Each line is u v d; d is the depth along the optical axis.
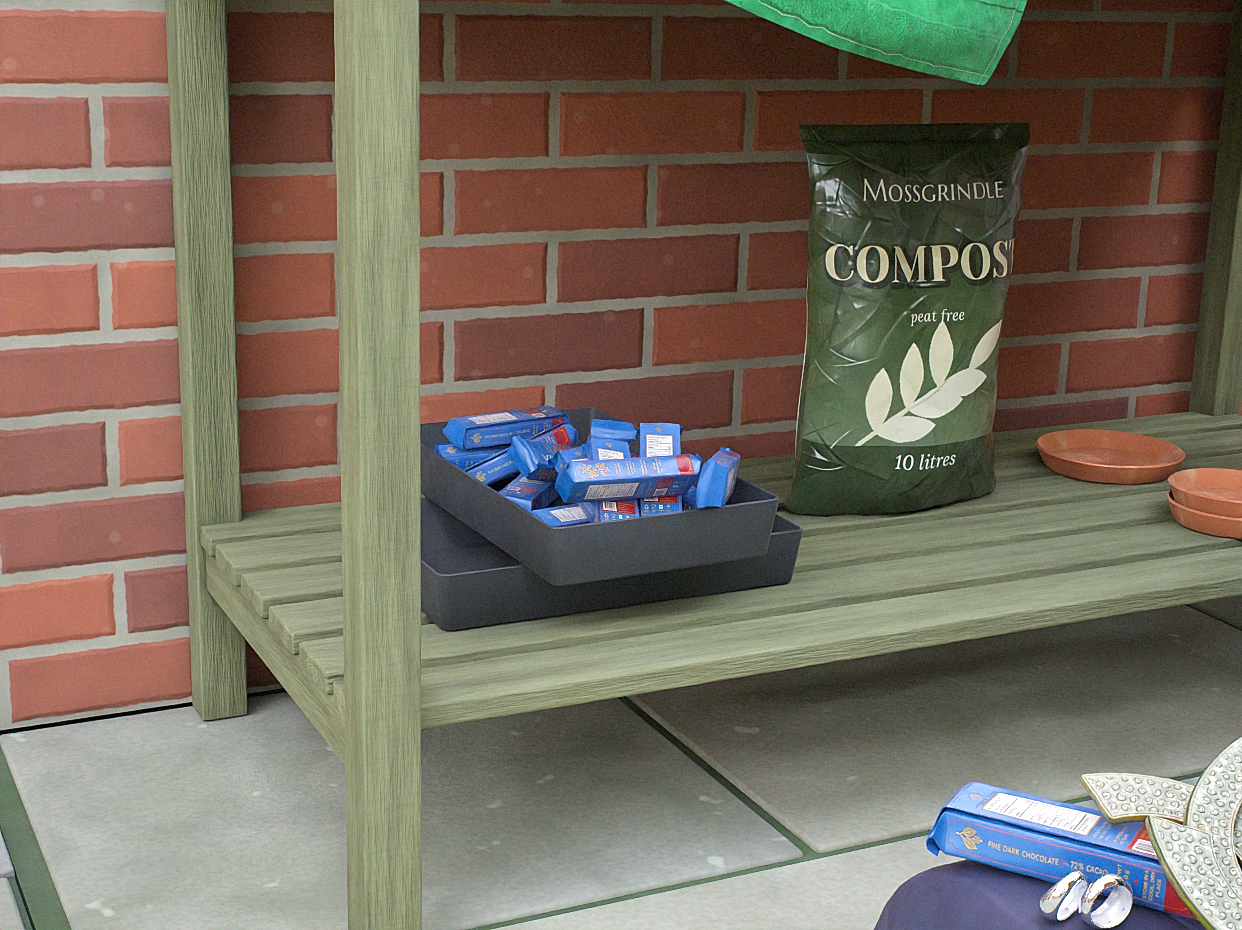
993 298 1.800
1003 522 1.834
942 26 1.349
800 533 1.619
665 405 2.006
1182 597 1.667
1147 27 2.162
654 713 1.858
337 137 1.242
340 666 1.423
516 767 1.727
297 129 1.753
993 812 0.724
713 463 1.473
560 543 1.438
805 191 2.015
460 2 1.791
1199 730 1.852
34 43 1.631
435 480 1.643
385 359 1.257
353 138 1.212
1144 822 0.724
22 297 1.681
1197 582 1.673
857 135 1.772
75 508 1.752
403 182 1.230
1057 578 1.672
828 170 1.746
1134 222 2.228
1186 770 1.764
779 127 1.981
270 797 1.653
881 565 1.694
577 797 1.670
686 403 2.017
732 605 1.579
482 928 1.452
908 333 1.776
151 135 1.695
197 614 1.778
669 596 1.581
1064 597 1.623
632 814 1.640
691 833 1.608
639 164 1.919
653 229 1.945
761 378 2.051
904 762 1.760
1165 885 0.691
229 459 1.747
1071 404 2.257
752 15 1.933
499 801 1.657
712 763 1.751
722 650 1.477
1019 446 2.121
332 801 1.648
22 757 1.719
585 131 1.883
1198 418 2.276
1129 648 2.068
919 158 1.770
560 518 1.536
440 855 1.556
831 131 1.761
